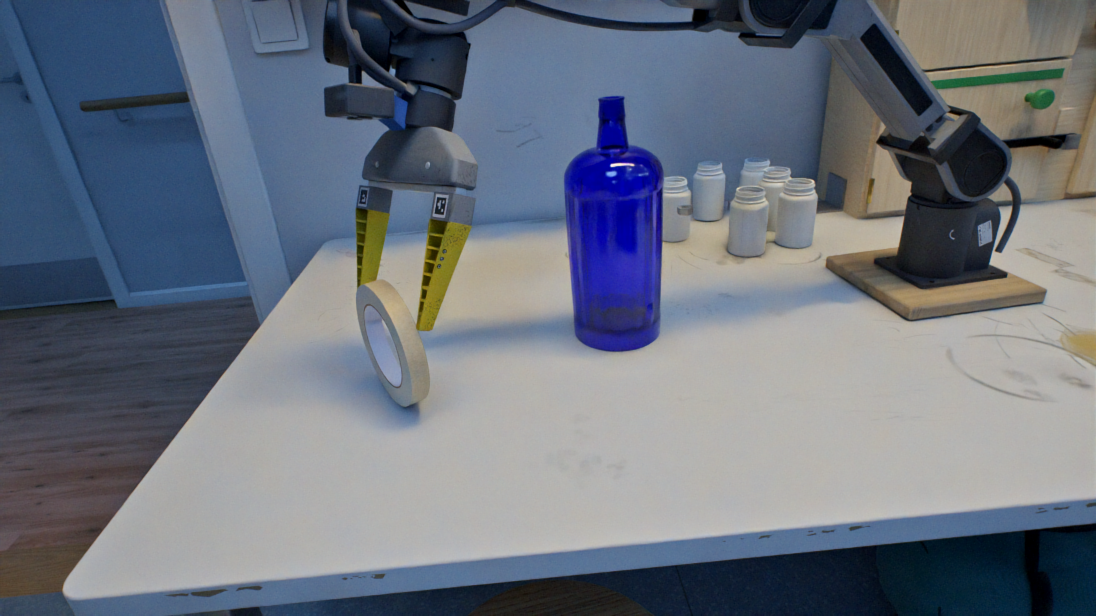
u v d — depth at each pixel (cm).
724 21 51.2
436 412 53.8
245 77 91.9
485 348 63.5
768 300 67.9
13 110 250.7
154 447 179.7
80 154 251.3
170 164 254.8
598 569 39.7
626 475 44.5
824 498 40.8
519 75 93.6
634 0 89.9
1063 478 40.6
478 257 88.0
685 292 71.6
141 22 231.7
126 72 238.9
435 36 48.8
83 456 178.7
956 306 60.8
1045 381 50.3
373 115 47.1
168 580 39.3
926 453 43.9
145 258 271.8
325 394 58.0
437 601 123.4
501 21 90.2
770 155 100.8
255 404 57.5
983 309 61.4
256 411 56.4
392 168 52.7
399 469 47.2
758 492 41.9
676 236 86.1
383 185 55.6
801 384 52.9
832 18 50.9
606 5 90.0
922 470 42.4
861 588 117.9
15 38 230.9
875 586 118.0
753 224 77.2
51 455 180.5
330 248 97.5
